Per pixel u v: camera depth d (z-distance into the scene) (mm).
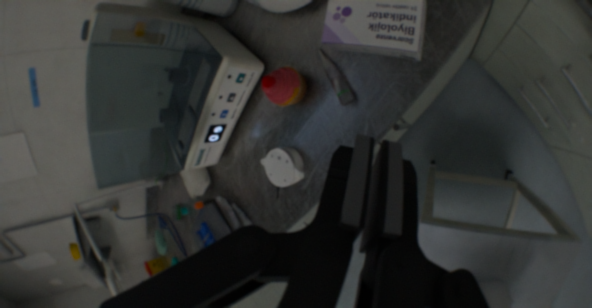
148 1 366
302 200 373
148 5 375
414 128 1006
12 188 269
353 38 235
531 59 298
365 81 275
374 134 280
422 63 223
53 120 348
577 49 109
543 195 568
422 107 699
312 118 336
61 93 331
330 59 301
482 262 305
